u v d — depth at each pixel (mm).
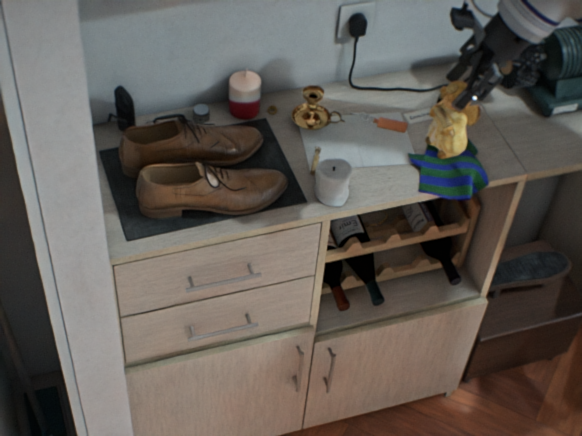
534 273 2592
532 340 2652
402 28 2154
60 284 1386
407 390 2590
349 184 2008
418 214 2396
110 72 2010
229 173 1925
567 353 2840
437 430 2663
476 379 2773
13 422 2417
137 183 1881
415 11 2126
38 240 1389
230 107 2117
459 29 1537
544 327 2616
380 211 2530
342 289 2277
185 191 1873
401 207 2541
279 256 2010
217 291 2038
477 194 2262
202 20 1977
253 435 2527
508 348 2645
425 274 2399
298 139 2089
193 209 1944
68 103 1140
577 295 2641
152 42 1983
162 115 2126
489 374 2786
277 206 1956
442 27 2186
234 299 2078
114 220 1925
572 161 2076
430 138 1688
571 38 2063
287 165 2032
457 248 2381
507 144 2103
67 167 1218
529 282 2582
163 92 2095
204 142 1987
